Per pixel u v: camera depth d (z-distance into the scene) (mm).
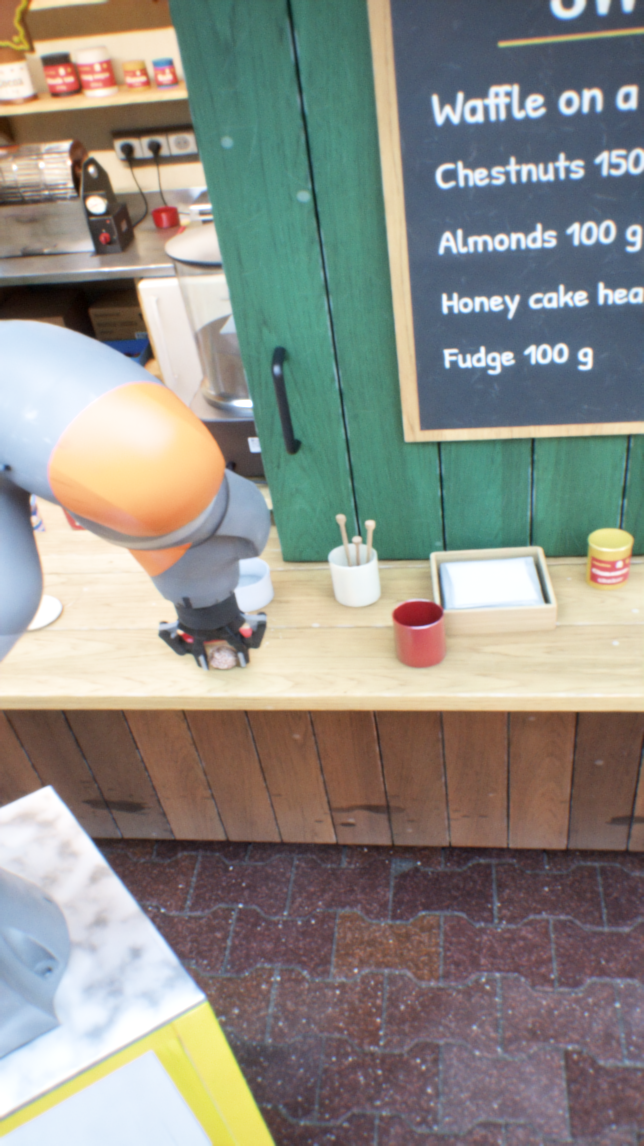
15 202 3108
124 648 1418
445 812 2044
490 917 1992
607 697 1242
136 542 924
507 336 1225
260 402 1342
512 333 1222
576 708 1262
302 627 1418
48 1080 951
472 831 2083
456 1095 1715
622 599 1390
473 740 1872
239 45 1038
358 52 1031
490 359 1250
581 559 1477
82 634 1455
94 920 1094
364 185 1126
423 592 1451
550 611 1327
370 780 1991
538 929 1958
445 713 1825
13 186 3233
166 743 1977
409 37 1006
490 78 1025
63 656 1417
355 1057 1787
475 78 1026
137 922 1086
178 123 3238
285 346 1279
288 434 1316
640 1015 1796
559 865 2075
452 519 1448
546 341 1225
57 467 695
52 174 3397
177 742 1971
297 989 1908
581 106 1035
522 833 2068
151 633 1439
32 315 3334
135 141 3238
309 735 1911
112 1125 1443
